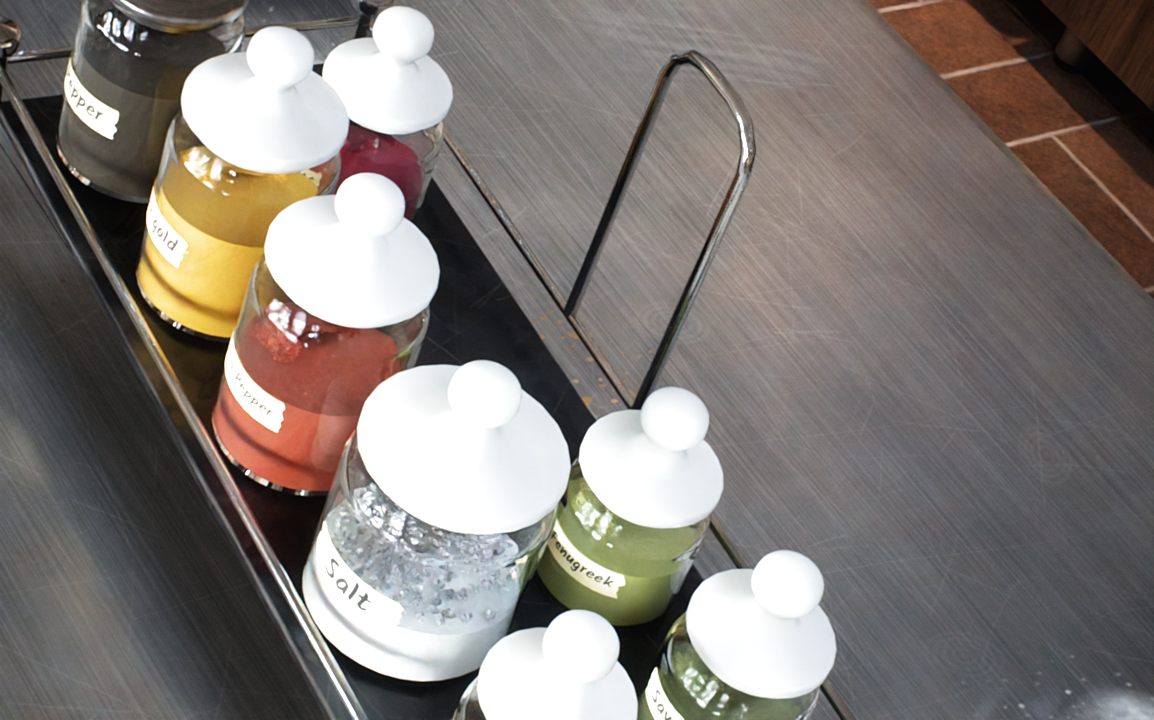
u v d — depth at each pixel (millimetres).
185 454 1000
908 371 1271
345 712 931
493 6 1389
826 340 1269
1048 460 1254
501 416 886
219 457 969
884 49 1474
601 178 1309
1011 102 3167
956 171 1407
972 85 3169
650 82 1382
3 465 1054
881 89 1443
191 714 992
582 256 1260
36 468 1058
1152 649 1179
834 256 1320
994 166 1422
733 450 1192
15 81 1228
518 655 877
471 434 898
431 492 886
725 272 1284
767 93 1407
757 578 903
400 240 960
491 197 1128
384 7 1183
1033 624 1168
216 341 1048
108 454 1075
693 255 1286
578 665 846
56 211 1075
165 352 1035
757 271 1292
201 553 1051
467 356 1086
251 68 978
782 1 1478
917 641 1138
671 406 944
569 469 918
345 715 930
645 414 947
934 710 1111
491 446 902
